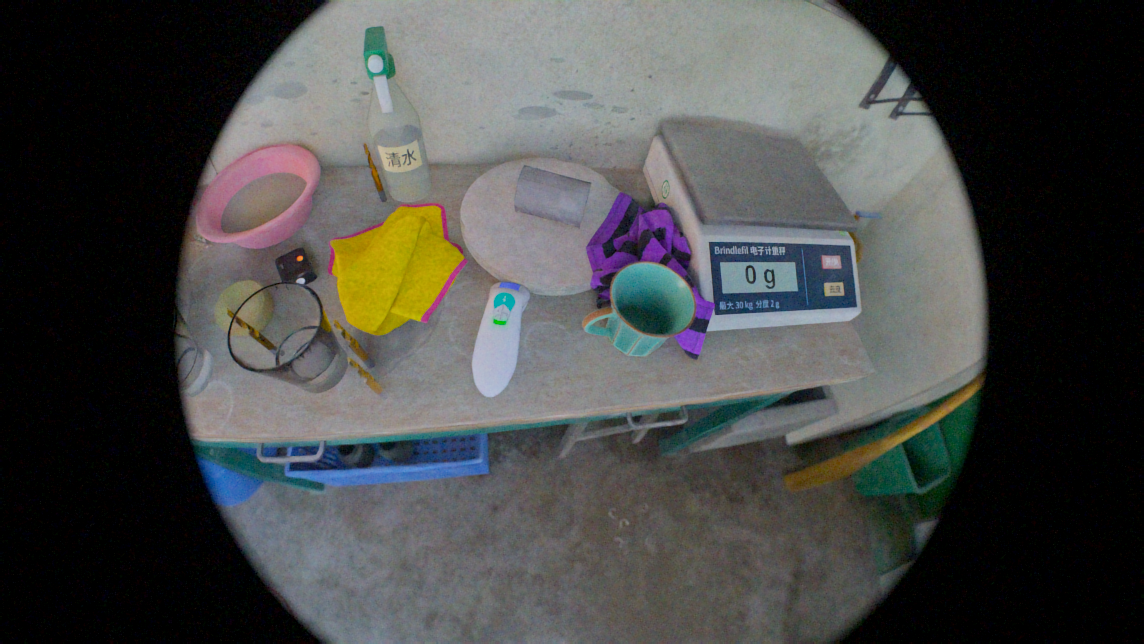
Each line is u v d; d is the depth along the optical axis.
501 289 0.431
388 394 0.394
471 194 0.529
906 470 1.024
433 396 0.404
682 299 0.431
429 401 0.401
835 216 0.515
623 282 0.434
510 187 0.549
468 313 0.463
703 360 0.484
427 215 0.532
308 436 0.364
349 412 0.379
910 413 1.120
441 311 0.459
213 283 0.421
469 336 0.448
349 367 0.403
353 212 0.516
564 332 0.472
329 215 0.507
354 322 0.415
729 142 0.563
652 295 0.466
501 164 0.573
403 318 0.436
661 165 0.567
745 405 0.765
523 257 0.485
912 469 1.196
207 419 0.339
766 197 0.504
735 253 0.484
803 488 1.175
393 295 0.434
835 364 0.518
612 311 0.403
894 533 1.167
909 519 1.172
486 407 0.408
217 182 0.435
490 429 0.553
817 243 0.517
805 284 0.507
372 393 0.394
